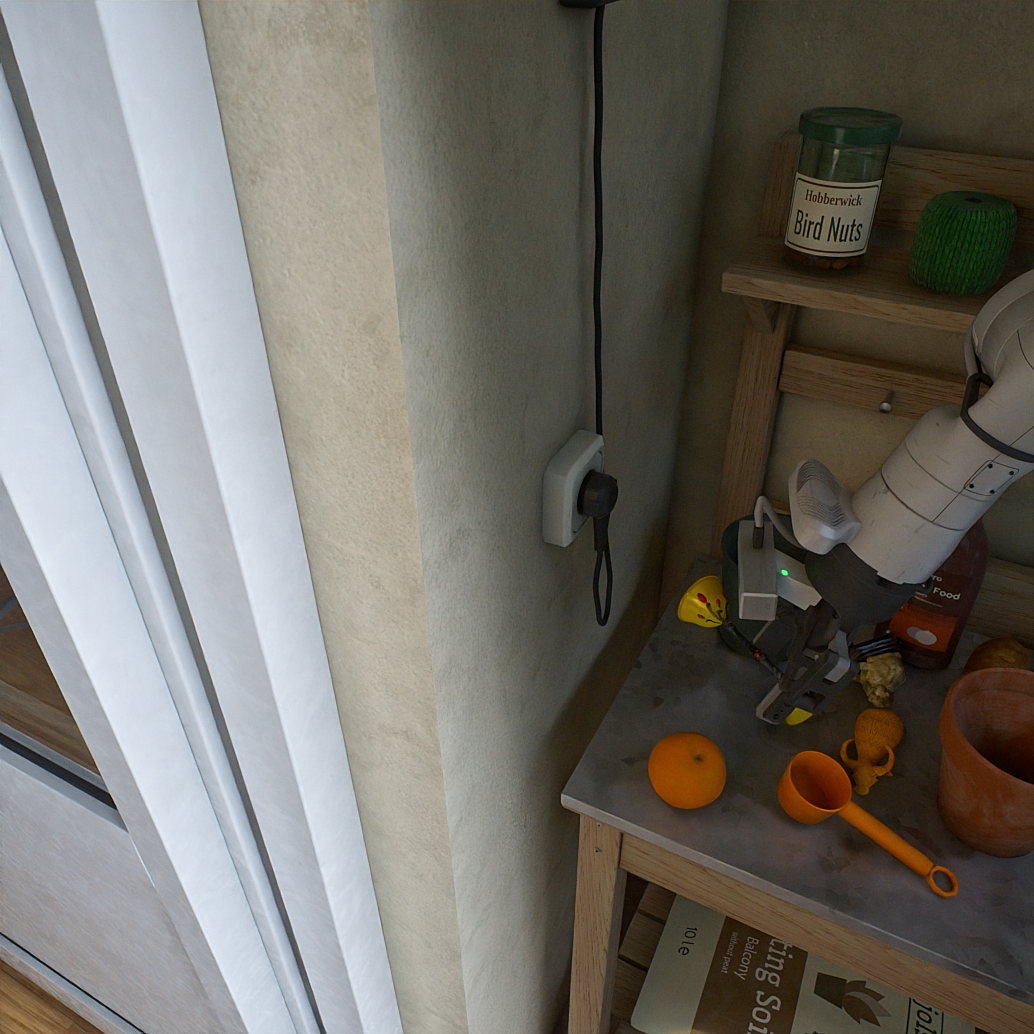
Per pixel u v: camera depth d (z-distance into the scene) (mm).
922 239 730
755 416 982
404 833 795
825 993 1214
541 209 586
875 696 893
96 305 491
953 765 746
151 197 428
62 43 398
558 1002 1427
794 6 792
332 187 444
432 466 549
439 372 525
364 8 383
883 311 737
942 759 777
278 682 639
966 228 699
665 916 1397
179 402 503
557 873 1164
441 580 605
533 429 677
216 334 491
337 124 422
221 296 486
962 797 749
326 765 735
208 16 423
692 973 1261
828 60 802
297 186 454
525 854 995
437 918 861
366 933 905
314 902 831
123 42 391
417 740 696
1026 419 500
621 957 1355
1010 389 494
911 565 584
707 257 958
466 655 681
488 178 514
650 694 930
